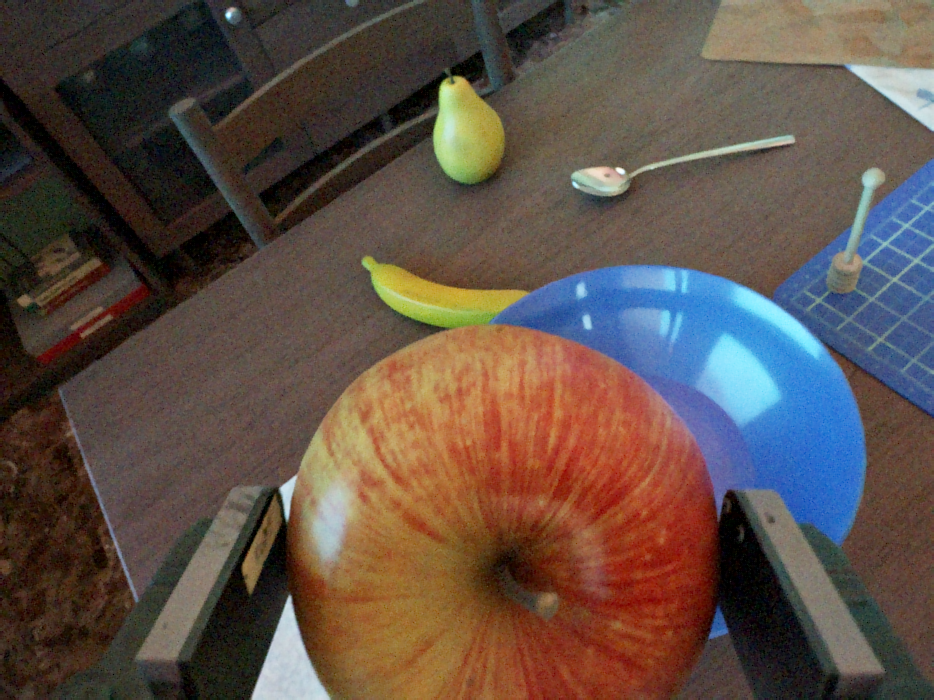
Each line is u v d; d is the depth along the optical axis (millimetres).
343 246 662
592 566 92
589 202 615
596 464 88
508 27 1923
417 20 707
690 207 583
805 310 498
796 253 531
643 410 98
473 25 734
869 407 448
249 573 98
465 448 89
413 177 695
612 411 93
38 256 1703
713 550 97
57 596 1396
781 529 96
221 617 88
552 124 689
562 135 676
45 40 1305
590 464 88
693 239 563
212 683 85
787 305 504
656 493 90
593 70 723
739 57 676
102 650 1304
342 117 1791
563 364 99
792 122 611
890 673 78
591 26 2079
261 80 1605
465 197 659
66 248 1691
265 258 680
